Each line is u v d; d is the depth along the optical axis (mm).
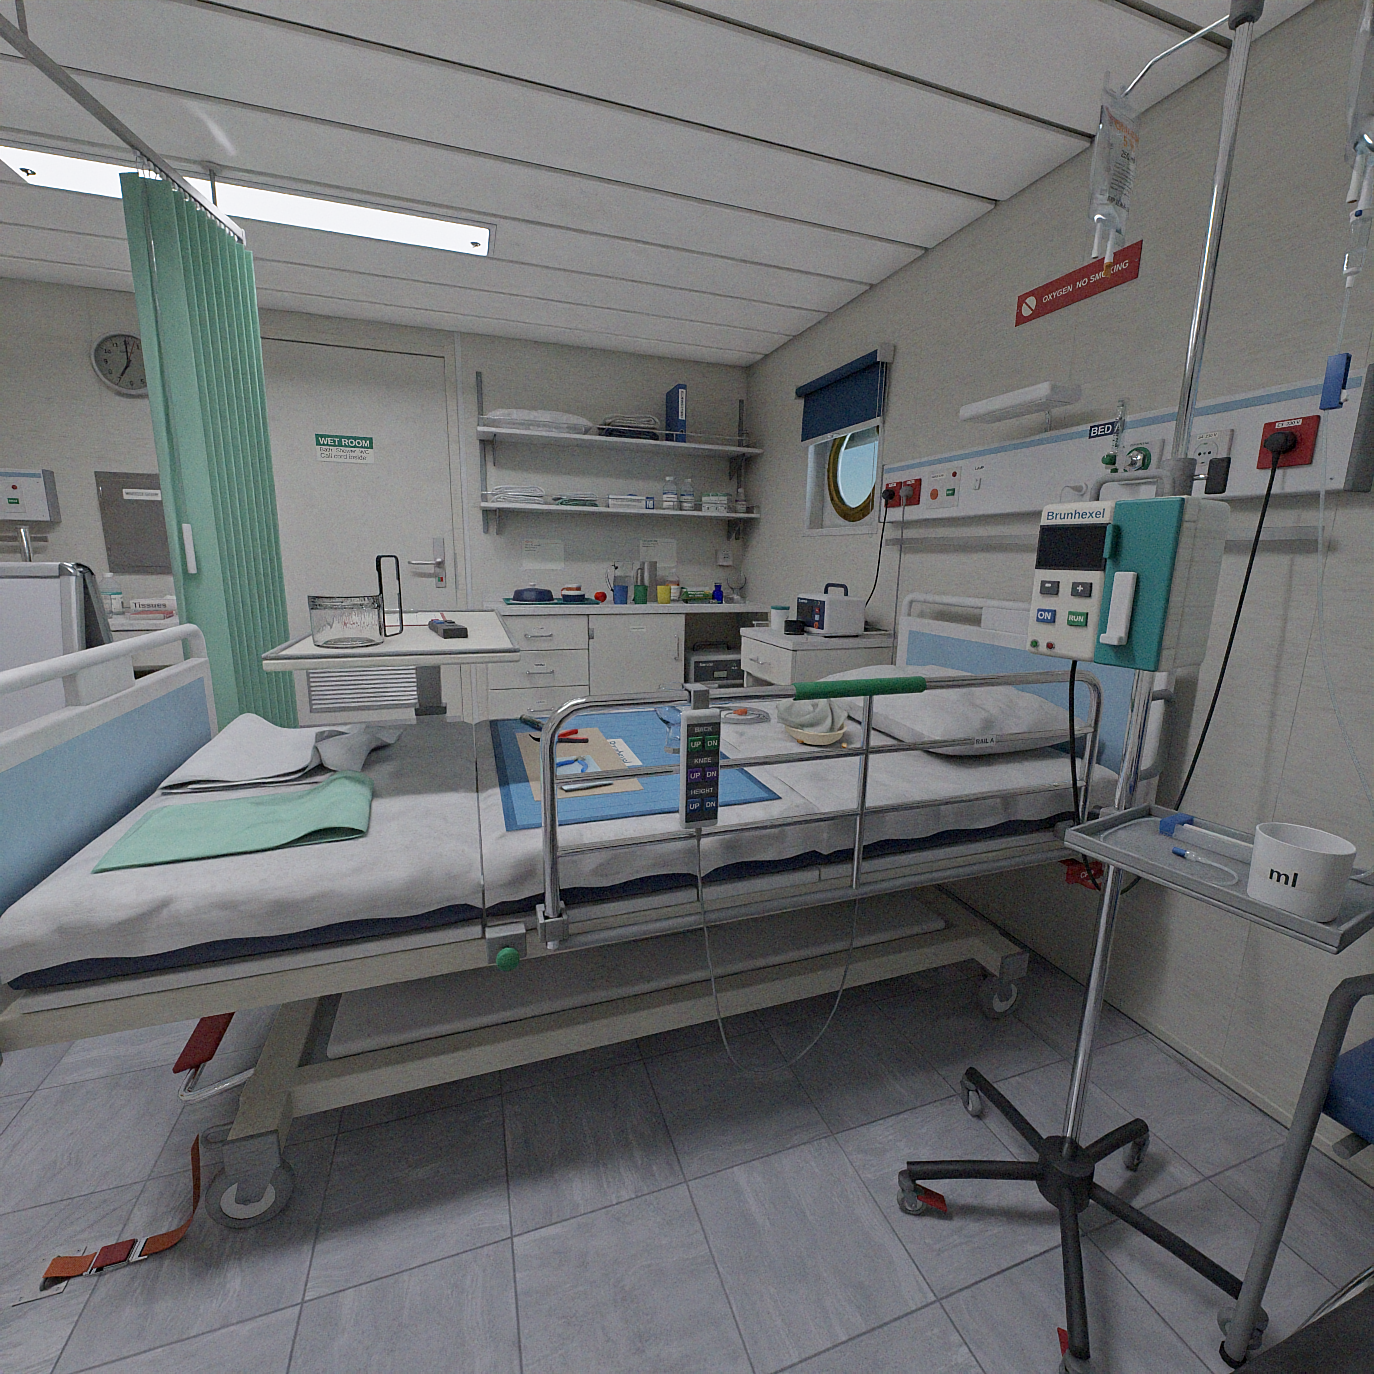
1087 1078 1008
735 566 3689
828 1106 1315
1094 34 1238
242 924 877
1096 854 774
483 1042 1190
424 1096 1320
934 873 1241
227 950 882
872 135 1553
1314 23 1157
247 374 1812
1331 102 1141
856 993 1661
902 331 2276
